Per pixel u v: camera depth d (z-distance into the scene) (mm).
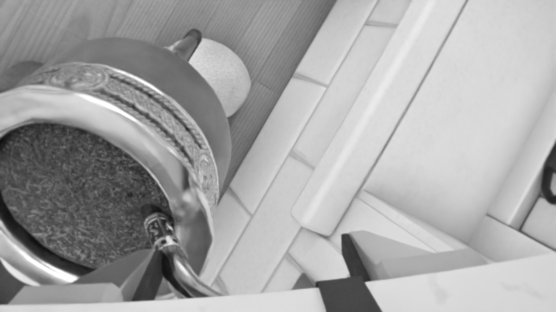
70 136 115
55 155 119
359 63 413
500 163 420
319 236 360
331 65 450
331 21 486
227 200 500
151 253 105
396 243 95
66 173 123
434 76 346
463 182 402
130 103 112
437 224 404
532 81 405
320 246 352
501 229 414
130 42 139
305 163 418
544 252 370
